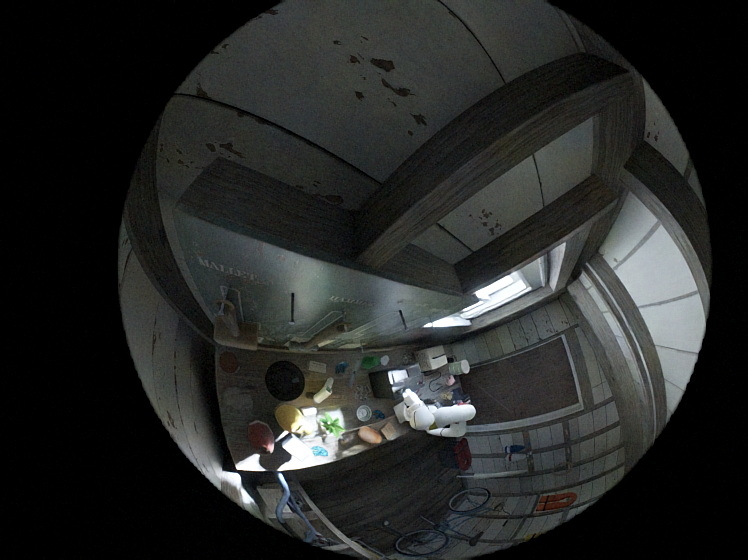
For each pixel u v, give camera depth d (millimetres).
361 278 219
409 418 829
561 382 1442
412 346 1191
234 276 146
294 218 164
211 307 187
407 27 56
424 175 158
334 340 534
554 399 1395
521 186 263
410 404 581
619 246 317
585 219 249
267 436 264
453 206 165
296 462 330
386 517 515
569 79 57
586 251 529
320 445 469
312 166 169
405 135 167
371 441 613
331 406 655
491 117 117
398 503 745
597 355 931
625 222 241
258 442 209
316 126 130
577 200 265
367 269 216
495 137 110
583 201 254
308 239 168
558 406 1312
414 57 89
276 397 483
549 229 306
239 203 113
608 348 613
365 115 136
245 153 116
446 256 421
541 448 1060
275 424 400
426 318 489
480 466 1427
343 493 610
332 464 816
